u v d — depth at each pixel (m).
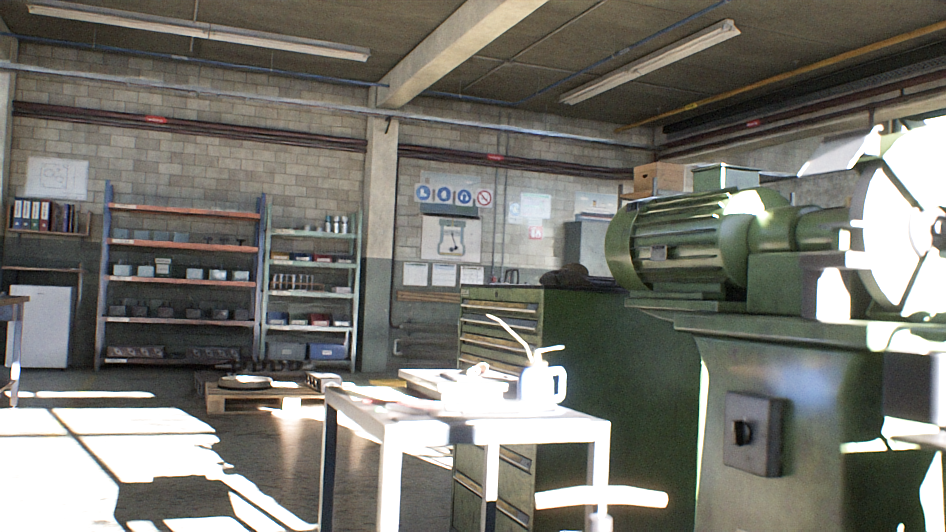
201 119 8.956
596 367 2.572
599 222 10.315
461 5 6.743
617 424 2.597
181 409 5.963
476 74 8.857
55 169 8.404
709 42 7.149
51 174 8.389
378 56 8.337
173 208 8.348
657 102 9.722
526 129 9.788
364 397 1.797
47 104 8.302
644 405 2.636
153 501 3.455
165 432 5.034
